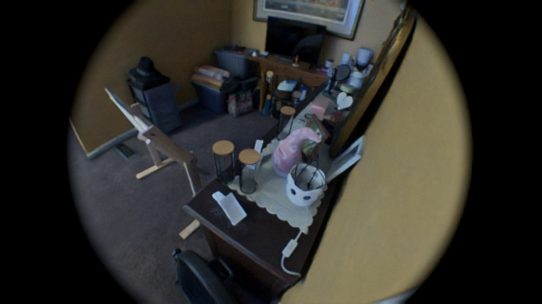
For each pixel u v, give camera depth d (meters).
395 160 0.273
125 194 1.429
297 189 0.592
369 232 0.240
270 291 0.801
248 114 2.620
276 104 2.475
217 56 2.544
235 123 2.409
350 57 2.050
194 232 1.287
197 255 0.741
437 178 0.140
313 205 0.686
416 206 0.156
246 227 0.595
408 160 0.223
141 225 1.259
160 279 1.015
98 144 1.679
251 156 0.598
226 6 2.348
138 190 1.479
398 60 0.684
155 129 0.693
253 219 0.619
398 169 0.244
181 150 0.856
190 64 2.315
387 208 0.221
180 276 0.725
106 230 1.169
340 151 0.956
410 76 0.386
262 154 0.871
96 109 1.531
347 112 1.317
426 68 0.282
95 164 1.610
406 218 0.163
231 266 0.944
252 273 0.777
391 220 0.194
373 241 0.212
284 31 1.998
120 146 1.861
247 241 0.560
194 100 2.641
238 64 2.429
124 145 1.920
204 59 2.479
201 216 0.605
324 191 0.745
